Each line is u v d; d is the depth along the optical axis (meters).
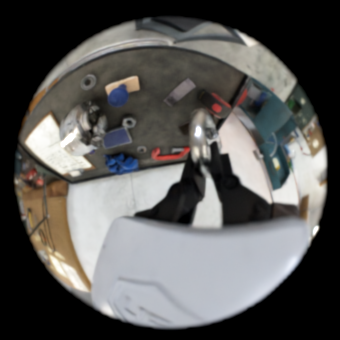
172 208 0.052
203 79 0.136
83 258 0.252
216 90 0.163
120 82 0.101
